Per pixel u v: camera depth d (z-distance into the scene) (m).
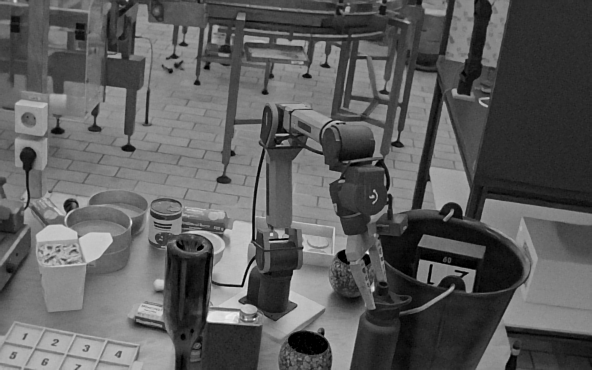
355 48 4.776
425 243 1.554
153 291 1.756
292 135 1.535
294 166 4.539
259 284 1.711
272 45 4.290
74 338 1.551
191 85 5.526
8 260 1.679
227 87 5.577
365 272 1.372
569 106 2.570
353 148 1.338
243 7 3.995
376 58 5.743
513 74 2.541
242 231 2.048
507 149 2.645
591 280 3.027
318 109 5.408
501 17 3.839
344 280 1.790
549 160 2.651
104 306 1.679
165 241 1.906
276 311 1.708
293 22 4.090
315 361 1.478
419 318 1.463
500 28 3.861
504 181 2.698
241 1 3.966
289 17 4.076
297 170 4.497
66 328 1.590
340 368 1.598
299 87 5.764
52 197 2.074
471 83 3.393
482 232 1.647
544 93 2.559
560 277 3.029
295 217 3.999
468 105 3.348
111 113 4.903
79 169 4.164
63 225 1.873
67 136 4.517
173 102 5.195
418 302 1.447
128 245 1.818
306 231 2.063
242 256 1.940
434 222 1.670
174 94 5.329
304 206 4.117
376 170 1.296
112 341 1.562
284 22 4.084
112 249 1.773
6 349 1.492
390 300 1.412
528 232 3.187
